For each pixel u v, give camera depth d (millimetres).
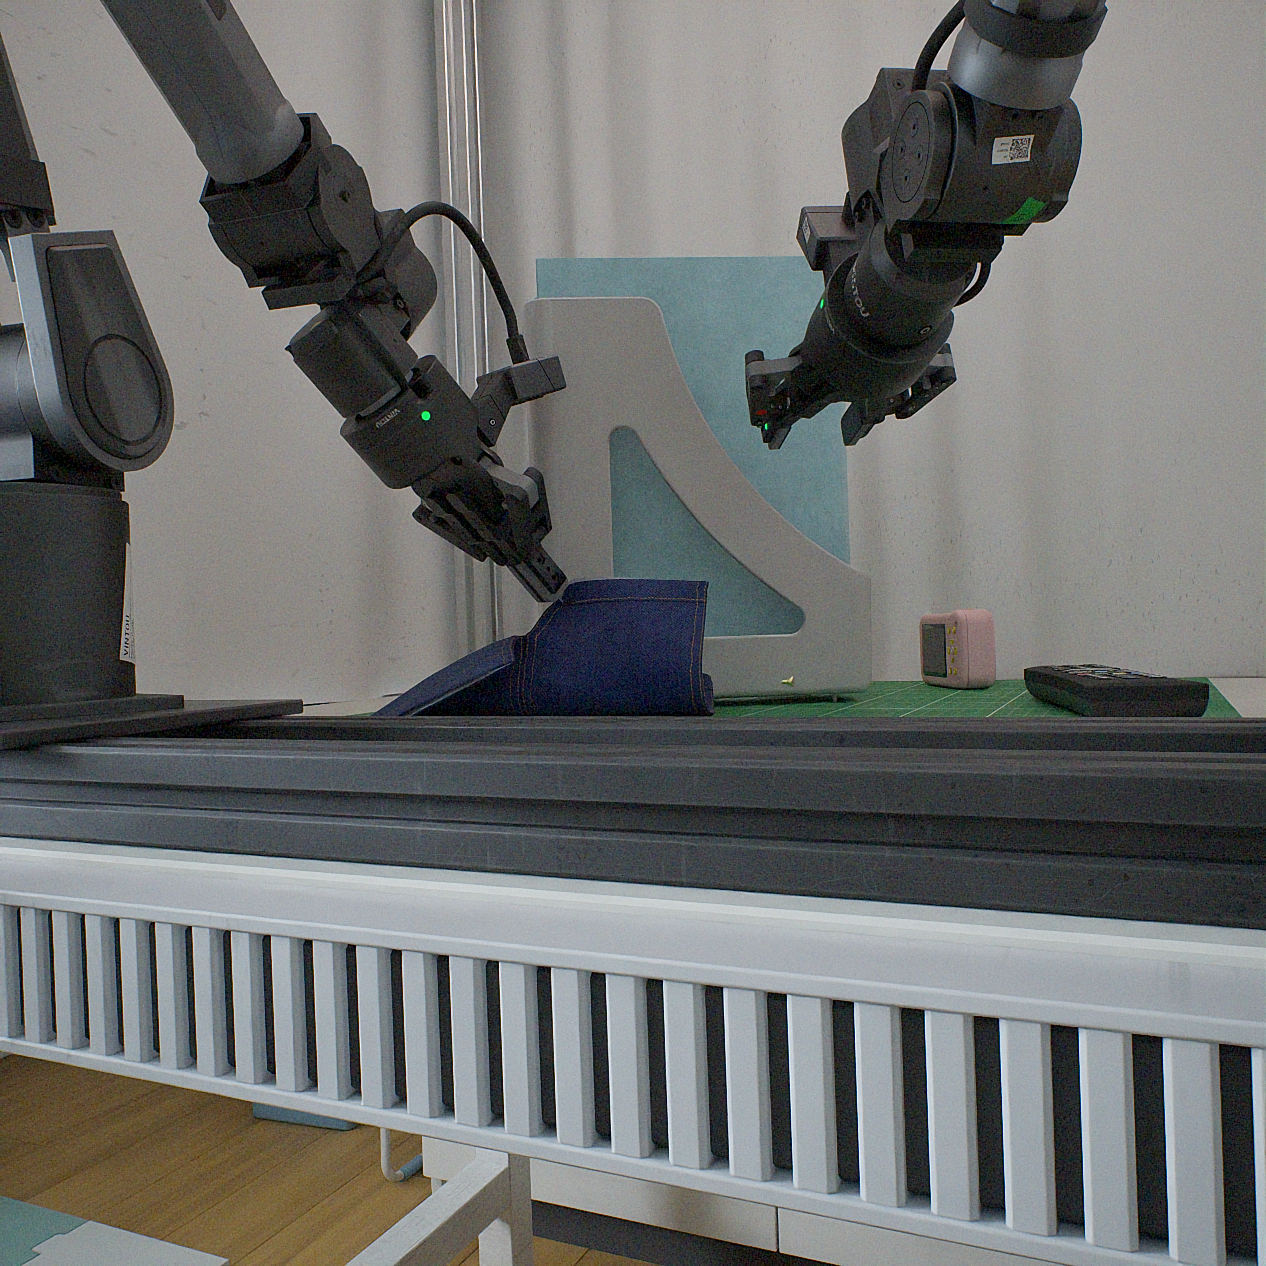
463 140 1245
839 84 1118
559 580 735
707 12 1180
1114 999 182
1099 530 1018
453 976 235
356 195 605
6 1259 1461
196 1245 1497
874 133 580
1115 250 1013
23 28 818
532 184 1274
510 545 709
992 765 228
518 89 1277
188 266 942
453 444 658
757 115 1155
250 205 572
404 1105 245
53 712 399
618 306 775
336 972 249
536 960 225
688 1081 212
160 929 272
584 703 701
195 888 290
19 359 401
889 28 1095
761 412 716
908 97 508
